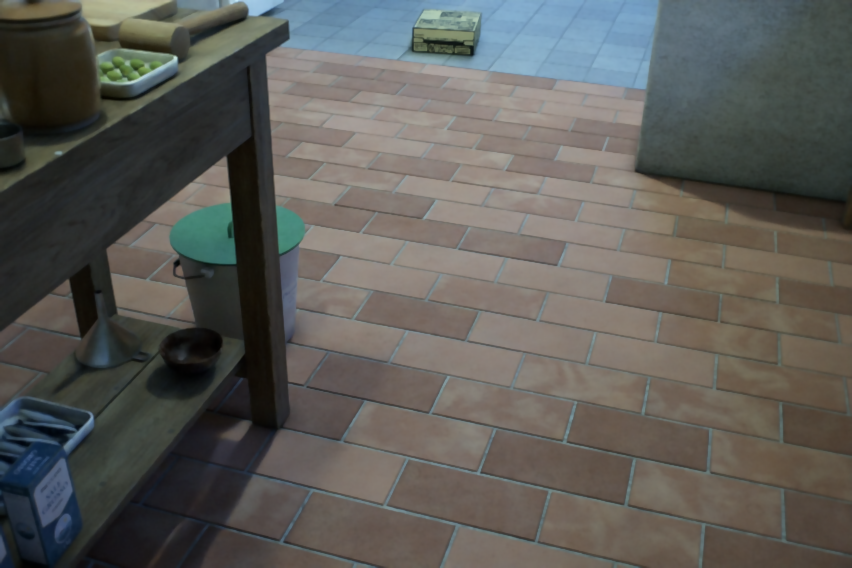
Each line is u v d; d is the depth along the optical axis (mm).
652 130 2900
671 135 2889
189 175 1355
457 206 2741
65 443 1538
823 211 2773
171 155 1298
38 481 1247
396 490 1711
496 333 2165
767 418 1914
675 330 2194
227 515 1644
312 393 1954
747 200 2827
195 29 1373
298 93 3562
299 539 1600
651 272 2431
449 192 2822
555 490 1723
